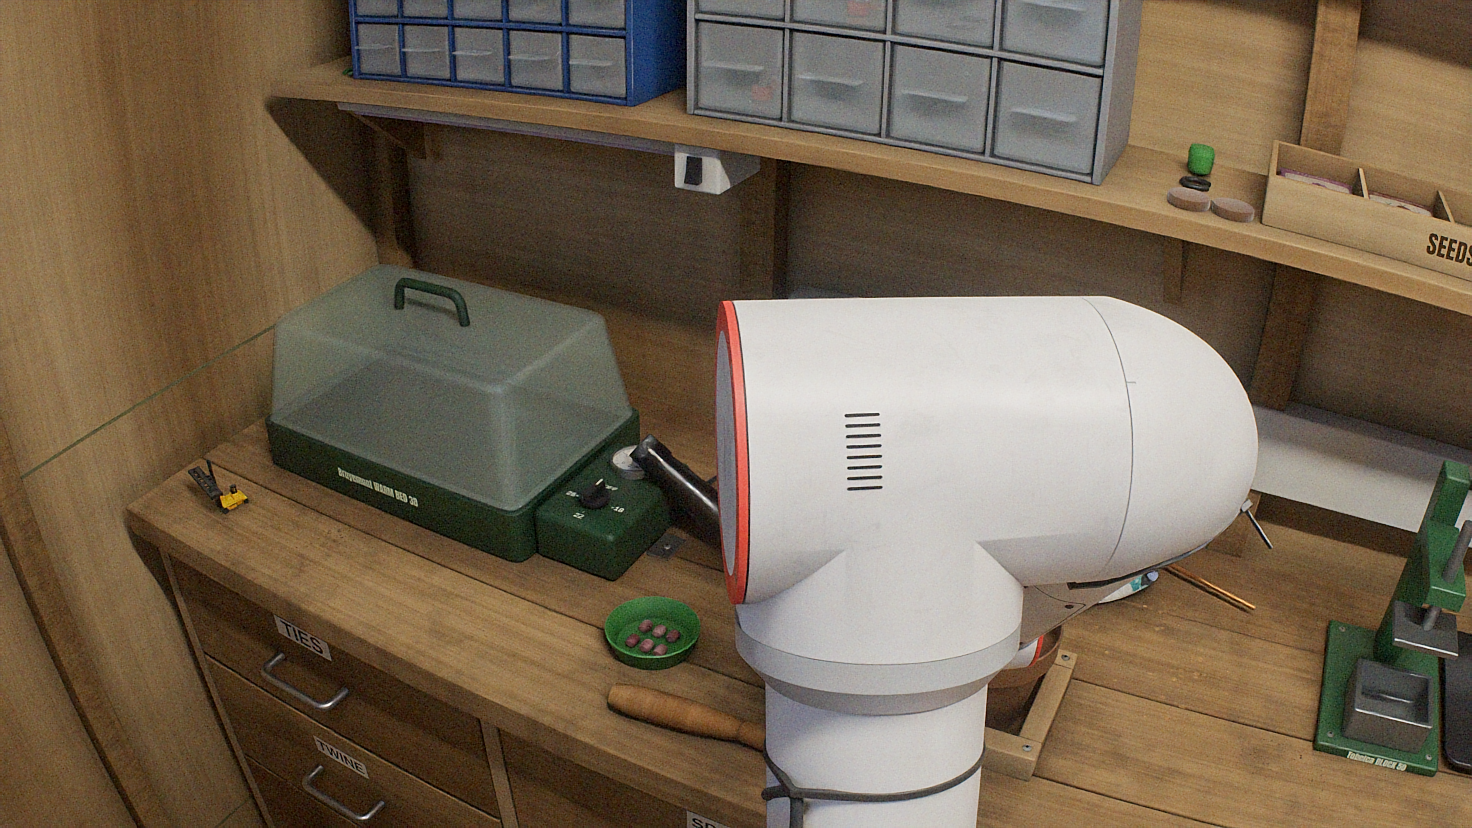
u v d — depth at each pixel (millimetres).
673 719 944
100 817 1273
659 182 1369
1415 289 779
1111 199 885
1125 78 938
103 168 1114
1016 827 855
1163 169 972
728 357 400
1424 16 866
